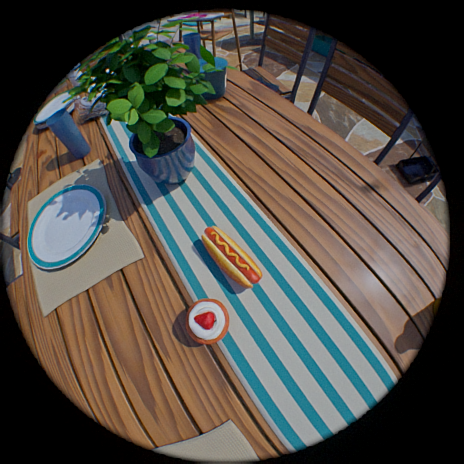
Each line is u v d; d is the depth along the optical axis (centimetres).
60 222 48.6
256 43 266.9
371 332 34.9
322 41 223.4
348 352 32.7
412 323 33.5
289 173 51.2
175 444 27.6
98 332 37.0
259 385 31.6
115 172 55.6
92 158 59.5
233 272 36.5
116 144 61.2
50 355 34.8
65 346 36.1
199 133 60.6
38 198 53.7
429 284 36.3
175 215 47.6
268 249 42.3
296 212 46.0
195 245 43.8
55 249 45.1
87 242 43.6
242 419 29.5
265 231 44.2
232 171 54.2
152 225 46.7
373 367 31.0
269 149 55.5
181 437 28.5
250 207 47.2
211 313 30.9
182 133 45.1
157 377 33.1
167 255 43.3
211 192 49.9
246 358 33.7
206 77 60.5
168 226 46.3
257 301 37.9
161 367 33.9
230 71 78.4
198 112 65.6
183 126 45.4
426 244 40.9
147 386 32.5
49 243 46.0
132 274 41.9
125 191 52.2
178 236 45.0
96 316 39.4
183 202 49.1
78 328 37.3
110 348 35.5
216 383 32.3
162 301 39.1
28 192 56.0
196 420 29.8
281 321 36.1
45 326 37.6
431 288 35.8
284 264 40.7
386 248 40.7
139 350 35.3
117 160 57.9
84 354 35.1
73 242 45.6
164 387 32.3
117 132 64.1
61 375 33.0
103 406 30.7
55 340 36.3
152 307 38.7
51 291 40.7
